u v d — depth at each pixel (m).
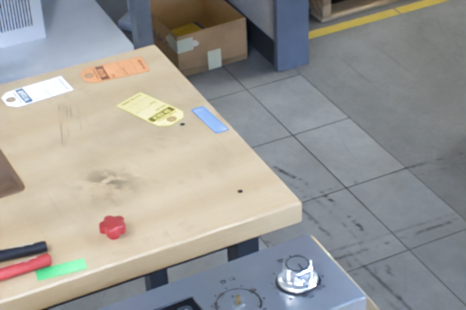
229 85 3.719
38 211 1.627
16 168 1.726
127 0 4.120
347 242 2.978
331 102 3.596
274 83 3.717
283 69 3.783
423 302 2.762
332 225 3.044
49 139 1.793
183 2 4.032
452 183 3.183
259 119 3.528
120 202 1.638
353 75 3.735
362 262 2.904
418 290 2.801
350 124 3.478
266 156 3.347
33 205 1.641
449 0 4.180
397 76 3.716
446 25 4.010
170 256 1.555
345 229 3.026
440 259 2.901
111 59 2.014
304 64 3.814
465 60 3.787
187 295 1.439
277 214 1.609
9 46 3.513
